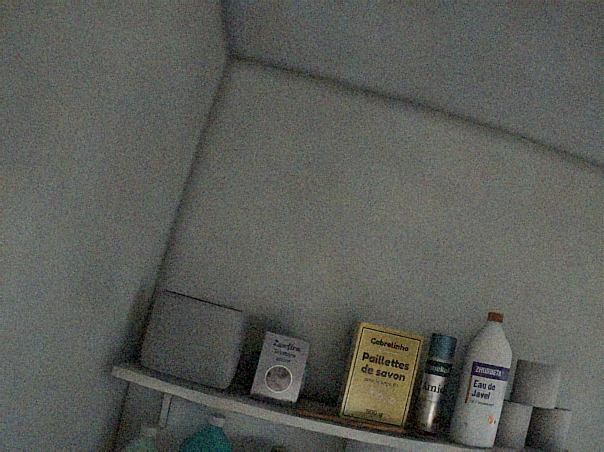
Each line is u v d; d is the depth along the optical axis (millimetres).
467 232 1100
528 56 843
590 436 1003
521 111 1046
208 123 1113
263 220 1070
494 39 829
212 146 1101
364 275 1058
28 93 382
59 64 420
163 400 942
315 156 1114
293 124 1129
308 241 1066
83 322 644
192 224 1055
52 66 408
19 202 414
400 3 812
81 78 473
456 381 1017
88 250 612
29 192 429
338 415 856
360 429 782
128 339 892
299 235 1068
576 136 1068
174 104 829
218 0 906
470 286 1070
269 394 838
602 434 1006
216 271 1035
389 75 1067
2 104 347
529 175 1149
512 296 1072
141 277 893
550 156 1168
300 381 850
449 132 1157
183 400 966
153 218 883
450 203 1113
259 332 1012
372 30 916
